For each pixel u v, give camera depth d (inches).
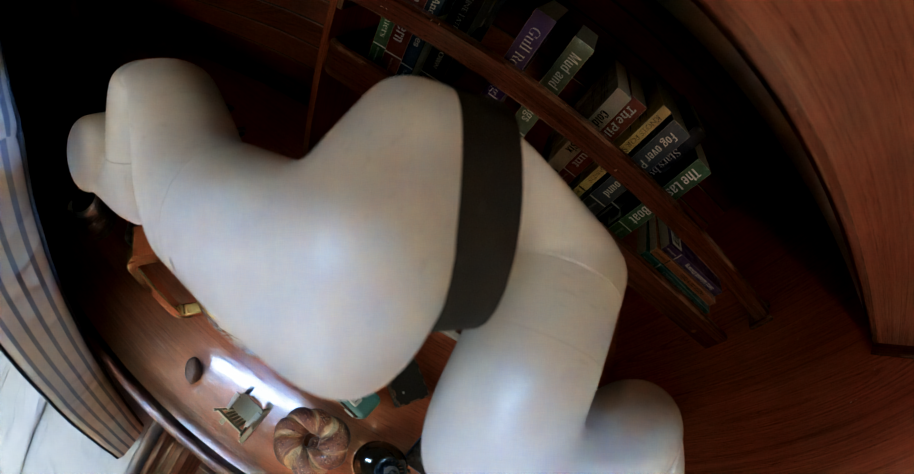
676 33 17.41
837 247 12.47
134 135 4.58
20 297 3.63
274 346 3.46
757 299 15.48
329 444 14.62
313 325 3.40
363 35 17.55
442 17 14.10
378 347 3.82
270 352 3.54
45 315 5.02
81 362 7.49
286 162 4.81
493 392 5.42
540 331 5.92
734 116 19.63
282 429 13.99
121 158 6.24
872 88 2.21
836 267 12.08
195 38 22.83
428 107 4.70
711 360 18.62
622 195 17.45
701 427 15.91
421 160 4.37
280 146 23.87
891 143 2.46
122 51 18.88
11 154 2.52
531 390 5.35
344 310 3.53
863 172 3.47
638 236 20.55
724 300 20.53
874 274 5.04
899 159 2.46
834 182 4.28
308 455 13.90
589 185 17.04
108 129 5.79
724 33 4.01
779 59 3.35
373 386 4.12
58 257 10.47
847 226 4.76
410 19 12.95
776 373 13.14
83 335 7.72
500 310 6.46
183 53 22.92
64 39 9.67
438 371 21.09
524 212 6.36
